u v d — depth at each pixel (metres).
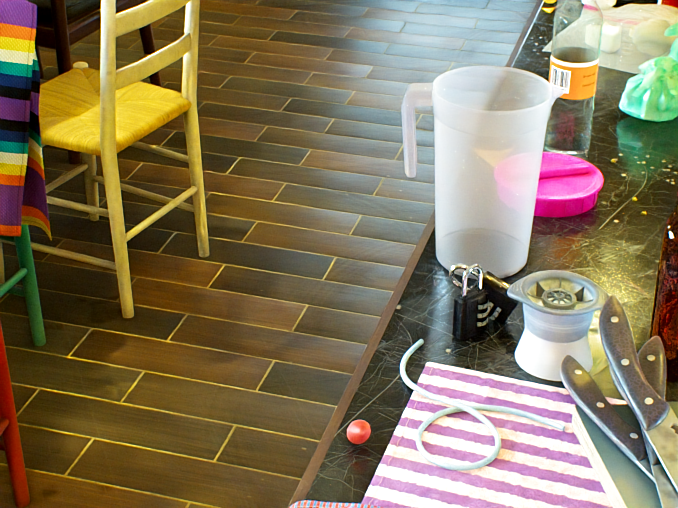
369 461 1.223
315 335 3.179
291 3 5.527
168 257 3.526
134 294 3.350
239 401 2.929
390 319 1.451
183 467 2.719
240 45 5.052
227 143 4.213
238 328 3.205
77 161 4.054
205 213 3.482
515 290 1.350
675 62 1.949
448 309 1.471
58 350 3.114
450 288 1.513
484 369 1.363
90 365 3.057
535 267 1.559
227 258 3.523
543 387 1.328
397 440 1.246
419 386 1.326
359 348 3.127
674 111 1.943
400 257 3.536
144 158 4.102
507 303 1.427
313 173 4.014
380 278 3.432
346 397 1.363
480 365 1.370
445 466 1.205
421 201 3.845
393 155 4.139
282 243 3.603
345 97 4.579
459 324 1.402
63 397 2.943
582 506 1.164
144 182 3.947
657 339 1.270
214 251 3.558
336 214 3.764
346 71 4.809
